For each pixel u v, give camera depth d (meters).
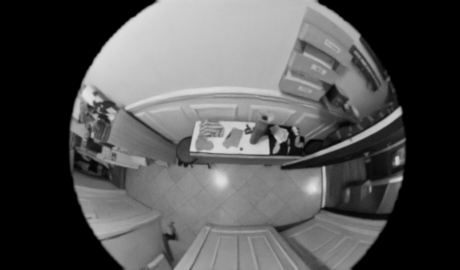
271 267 0.311
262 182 1.275
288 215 1.115
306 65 0.225
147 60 0.195
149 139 0.783
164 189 1.187
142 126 0.665
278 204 1.176
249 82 0.404
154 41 0.126
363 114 0.347
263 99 0.513
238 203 1.183
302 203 1.165
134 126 0.562
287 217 1.105
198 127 0.681
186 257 0.369
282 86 0.357
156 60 0.218
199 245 0.578
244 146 0.644
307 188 1.236
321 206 1.121
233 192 1.229
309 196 1.194
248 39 0.200
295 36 0.147
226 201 1.188
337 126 0.634
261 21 0.121
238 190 1.238
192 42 0.194
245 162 0.859
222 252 0.535
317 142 0.962
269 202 1.188
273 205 1.173
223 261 0.412
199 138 0.650
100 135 0.215
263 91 0.442
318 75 0.245
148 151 0.773
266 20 0.114
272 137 0.669
